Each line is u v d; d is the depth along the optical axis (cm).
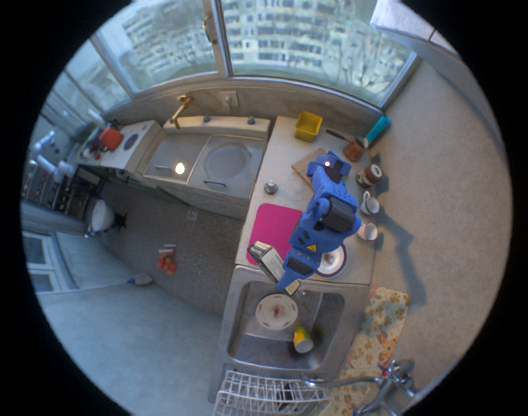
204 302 106.0
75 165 75.9
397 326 17.6
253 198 44.5
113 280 69.8
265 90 44.5
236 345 35.9
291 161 48.6
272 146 50.6
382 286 30.1
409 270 22.4
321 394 20.9
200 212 131.4
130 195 138.1
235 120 56.9
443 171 15.6
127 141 56.8
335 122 51.1
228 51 31.2
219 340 30.8
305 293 48.6
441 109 11.8
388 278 29.0
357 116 43.4
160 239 122.6
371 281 36.0
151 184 77.5
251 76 42.7
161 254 109.4
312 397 19.7
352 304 34.2
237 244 123.0
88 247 80.0
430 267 16.2
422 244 20.5
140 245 119.6
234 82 42.6
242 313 48.1
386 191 39.3
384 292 28.0
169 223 127.8
